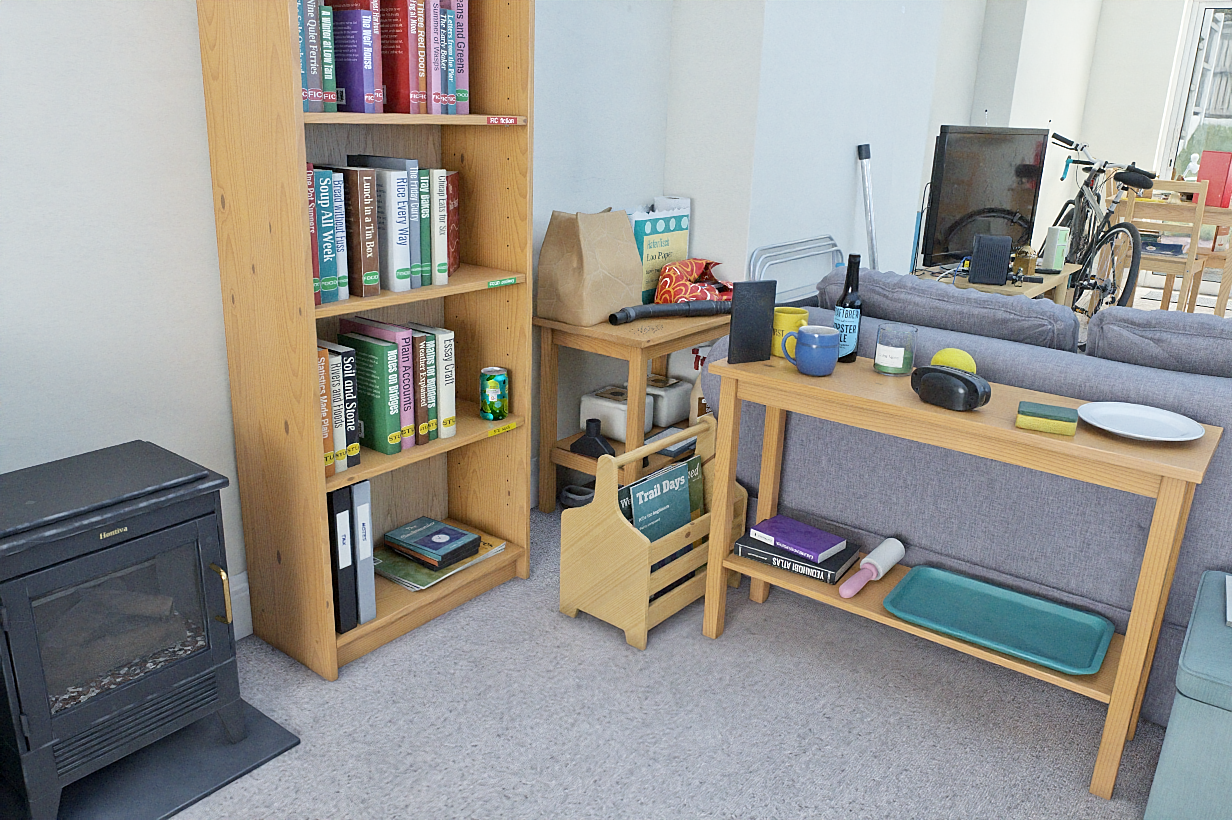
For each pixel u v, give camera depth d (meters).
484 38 2.053
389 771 1.671
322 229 1.717
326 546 1.835
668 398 2.871
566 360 2.796
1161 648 1.830
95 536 1.418
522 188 2.083
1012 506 1.954
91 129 1.611
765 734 1.811
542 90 2.473
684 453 2.708
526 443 2.256
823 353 1.856
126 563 1.463
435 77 1.841
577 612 2.196
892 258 3.843
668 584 2.100
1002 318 1.987
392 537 2.237
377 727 1.787
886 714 1.885
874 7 3.221
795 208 3.067
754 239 2.894
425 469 2.391
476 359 2.294
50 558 1.371
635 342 2.389
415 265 1.911
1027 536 1.948
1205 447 1.555
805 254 3.091
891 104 3.508
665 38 2.847
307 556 1.867
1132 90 6.687
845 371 1.931
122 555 1.455
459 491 2.443
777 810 1.614
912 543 2.110
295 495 1.844
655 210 2.879
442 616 2.182
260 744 1.709
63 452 1.689
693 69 2.846
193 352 1.850
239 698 1.694
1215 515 1.728
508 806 1.600
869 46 3.254
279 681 1.915
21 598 1.345
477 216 2.185
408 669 1.974
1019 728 1.855
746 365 1.946
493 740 1.765
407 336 1.942
